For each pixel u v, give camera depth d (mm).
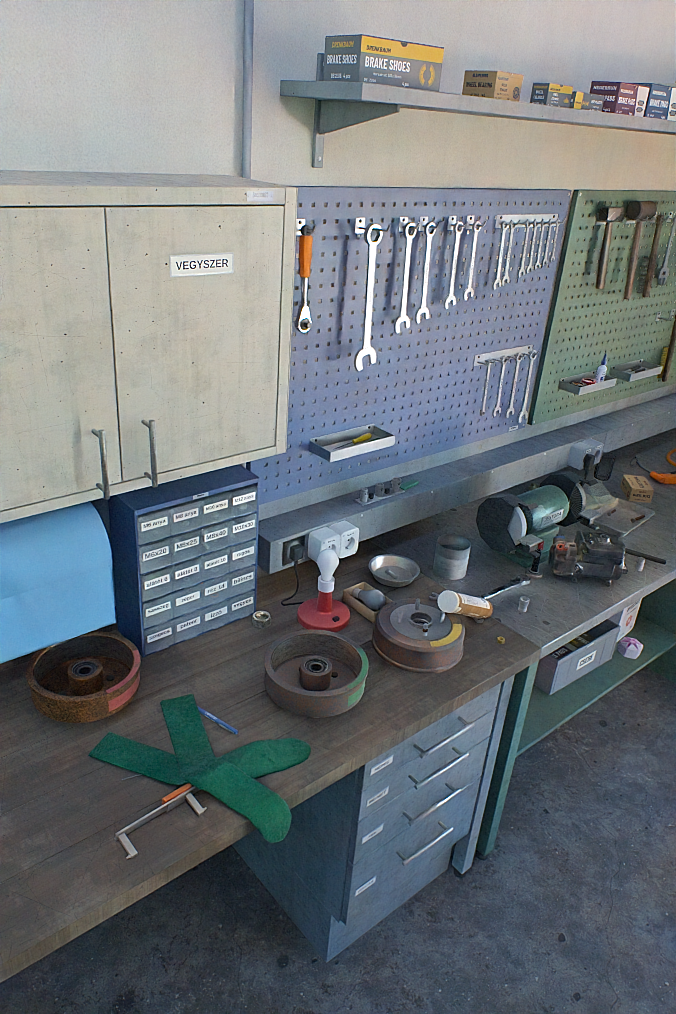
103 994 1993
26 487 1360
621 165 2543
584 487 2911
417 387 2288
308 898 2094
